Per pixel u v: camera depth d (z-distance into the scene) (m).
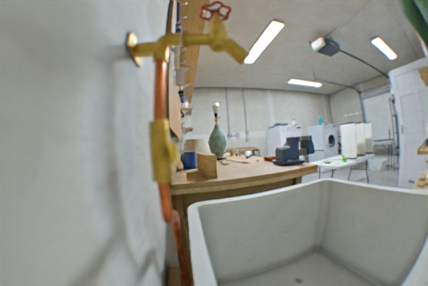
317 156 4.102
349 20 1.339
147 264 0.183
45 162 0.053
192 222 0.333
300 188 0.515
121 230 0.136
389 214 0.229
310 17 1.536
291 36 2.051
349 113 4.244
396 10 0.632
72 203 0.071
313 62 2.836
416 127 1.089
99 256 0.080
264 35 2.019
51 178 0.056
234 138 4.393
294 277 0.374
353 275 0.253
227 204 0.466
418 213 0.123
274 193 0.496
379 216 0.265
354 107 4.014
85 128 0.100
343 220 0.413
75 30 0.068
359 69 2.764
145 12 0.247
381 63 2.165
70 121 0.080
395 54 1.594
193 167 0.854
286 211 0.497
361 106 3.647
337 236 0.419
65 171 0.070
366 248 0.270
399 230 0.171
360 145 1.943
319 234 0.508
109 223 0.115
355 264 0.283
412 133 1.177
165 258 0.315
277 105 4.711
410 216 0.149
